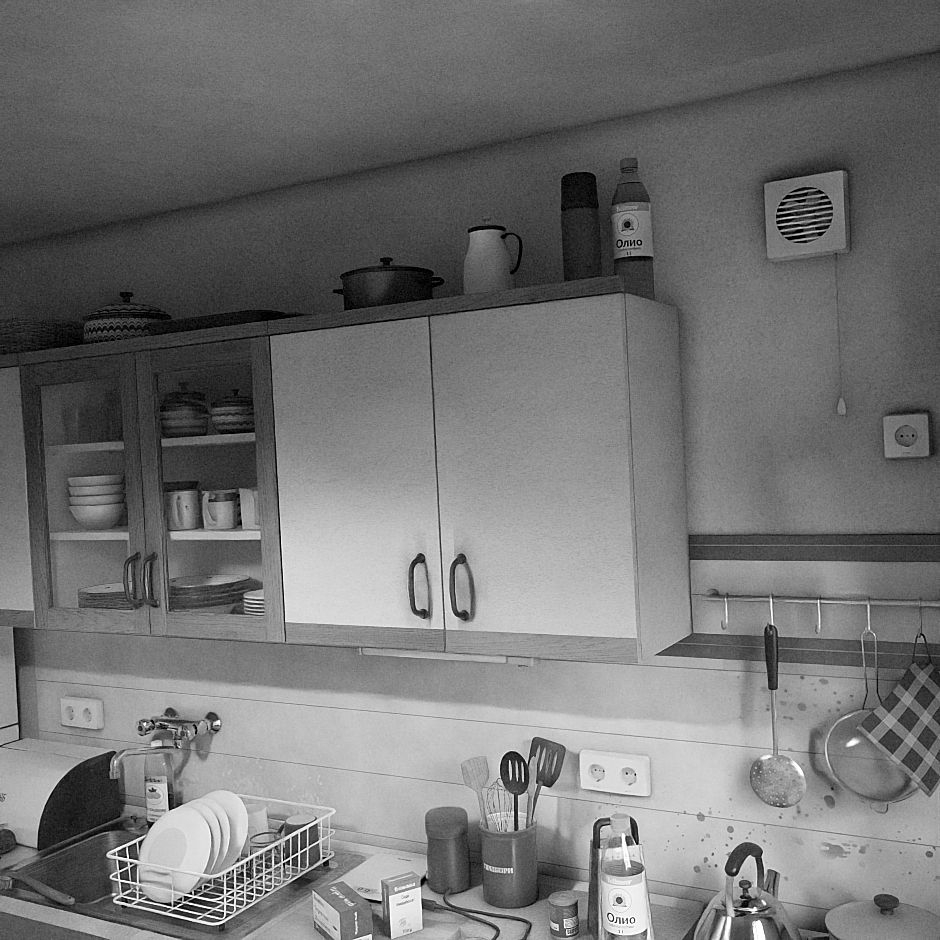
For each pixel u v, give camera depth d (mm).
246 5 1556
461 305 2029
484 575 2035
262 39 1684
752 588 2089
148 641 2906
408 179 2444
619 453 1890
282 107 2015
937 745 1888
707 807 2153
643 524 1933
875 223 1957
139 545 2482
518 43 1754
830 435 2012
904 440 1945
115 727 2983
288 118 2082
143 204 2713
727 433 2107
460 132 2230
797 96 2015
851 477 1996
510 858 2204
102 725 3001
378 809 2553
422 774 2487
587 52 1810
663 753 2194
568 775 2302
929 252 1914
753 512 2089
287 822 2452
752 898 1912
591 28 1706
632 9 1639
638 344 1941
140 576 2422
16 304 3120
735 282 2087
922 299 1923
